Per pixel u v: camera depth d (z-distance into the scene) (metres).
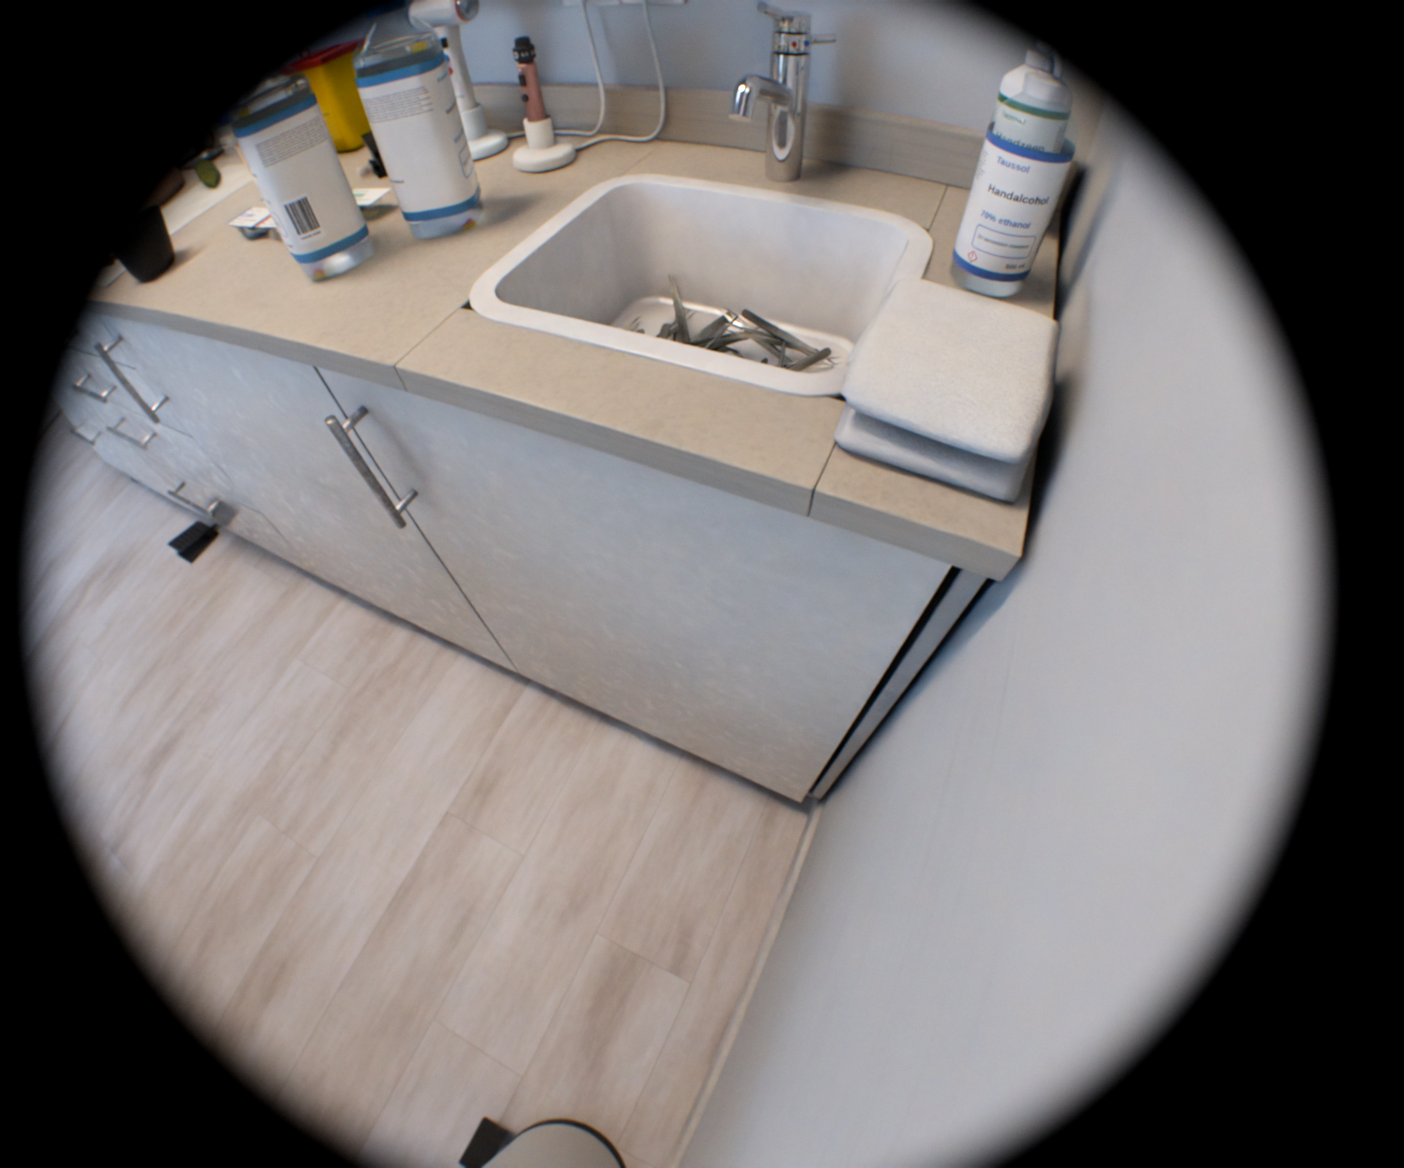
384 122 0.472
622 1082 0.878
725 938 0.995
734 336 0.638
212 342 0.597
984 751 0.300
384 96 0.451
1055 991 0.146
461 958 0.991
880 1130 0.208
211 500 1.257
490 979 0.971
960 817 0.296
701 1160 0.580
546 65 0.691
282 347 0.515
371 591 1.194
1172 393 0.210
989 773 0.280
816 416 0.400
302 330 0.503
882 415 0.340
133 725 1.257
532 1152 0.689
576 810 1.128
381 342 0.480
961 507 0.351
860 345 0.353
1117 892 0.140
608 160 0.669
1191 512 0.172
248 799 1.158
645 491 0.466
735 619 0.574
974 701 0.355
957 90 0.535
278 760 1.204
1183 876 0.116
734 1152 0.445
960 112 0.553
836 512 0.372
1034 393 0.320
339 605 1.417
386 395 0.525
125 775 1.188
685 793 1.136
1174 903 0.115
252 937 1.006
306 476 0.807
